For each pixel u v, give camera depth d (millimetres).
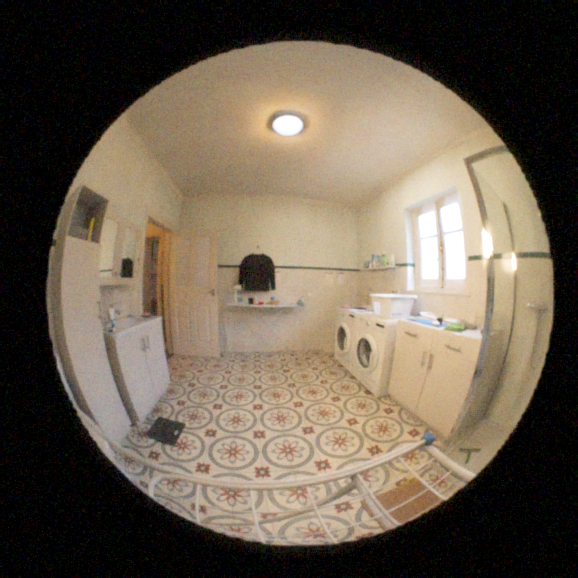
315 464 906
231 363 2589
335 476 168
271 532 269
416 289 2172
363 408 1556
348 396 1801
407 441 990
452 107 477
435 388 1077
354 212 3412
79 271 511
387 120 1093
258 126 1325
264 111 1114
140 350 1151
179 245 2559
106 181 744
